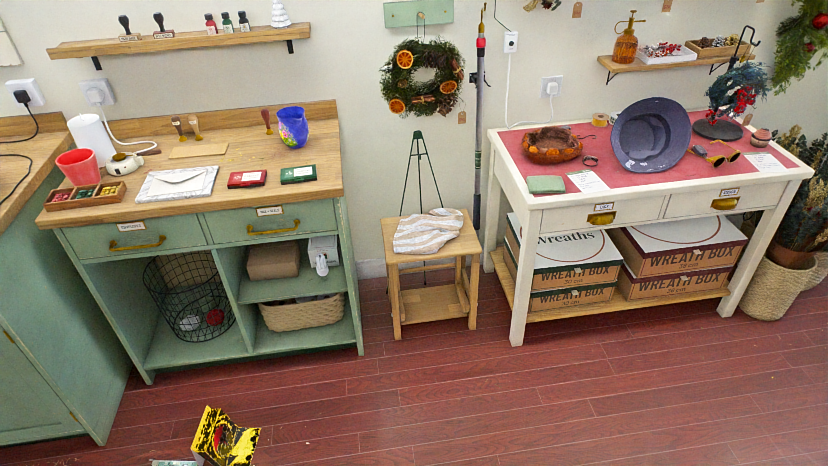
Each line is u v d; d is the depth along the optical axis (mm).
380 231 2341
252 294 1904
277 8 1634
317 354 2150
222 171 1680
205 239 1666
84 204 1542
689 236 2003
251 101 1884
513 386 1993
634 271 2043
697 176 1744
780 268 2016
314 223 1684
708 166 1789
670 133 1801
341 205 1677
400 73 1814
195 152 1775
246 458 1801
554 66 1961
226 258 1809
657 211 1786
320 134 1851
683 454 1759
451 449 1806
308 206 1640
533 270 1878
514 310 2034
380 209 2264
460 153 2143
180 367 2100
